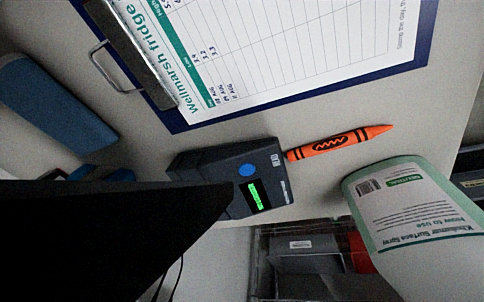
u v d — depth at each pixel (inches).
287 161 9.03
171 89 7.03
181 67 6.46
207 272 26.73
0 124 9.32
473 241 4.99
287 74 6.27
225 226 13.78
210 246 28.98
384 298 37.46
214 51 6.03
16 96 7.18
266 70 6.25
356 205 7.90
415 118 7.00
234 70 6.35
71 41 6.43
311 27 5.37
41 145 10.03
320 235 39.44
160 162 9.97
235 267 33.95
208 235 29.27
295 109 7.24
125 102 7.79
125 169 10.58
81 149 8.83
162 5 5.38
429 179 6.75
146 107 7.85
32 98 7.15
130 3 5.43
